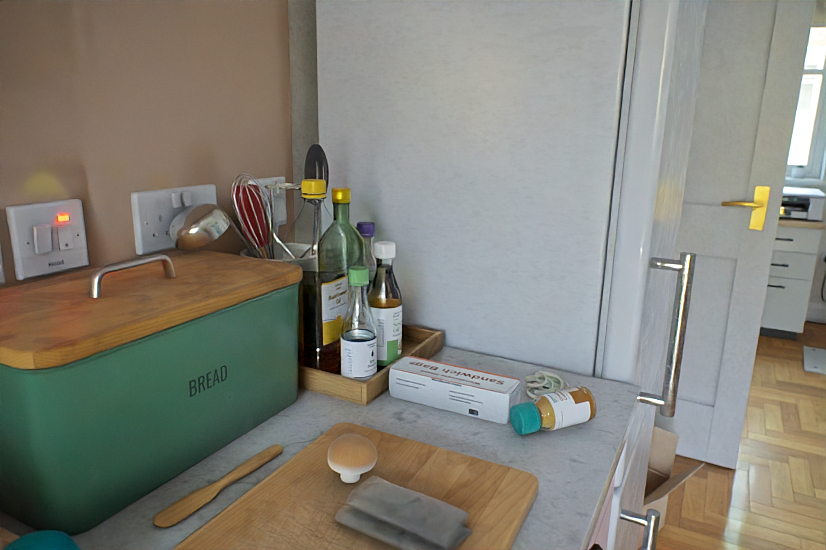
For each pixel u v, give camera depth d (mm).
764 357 3432
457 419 779
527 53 884
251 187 905
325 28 1033
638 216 860
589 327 928
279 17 1016
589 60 847
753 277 2124
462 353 1000
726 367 2229
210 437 676
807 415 2749
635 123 836
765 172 2040
